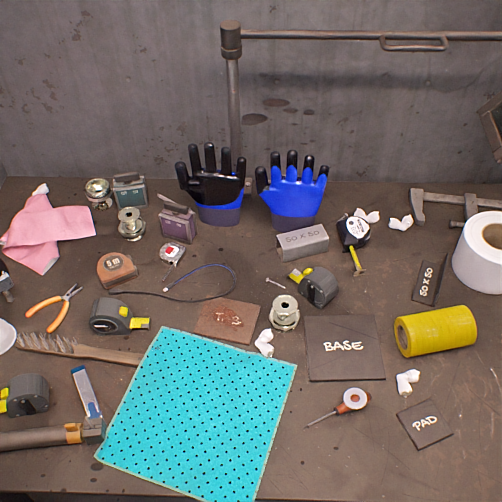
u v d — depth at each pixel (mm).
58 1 1212
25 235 1308
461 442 1022
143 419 1054
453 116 1406
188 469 994
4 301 1231
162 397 1081
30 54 1312
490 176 1555
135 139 1496
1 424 1051
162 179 1478
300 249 1272
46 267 1291
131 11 1224
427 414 1046
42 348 1136
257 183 1259
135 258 1306
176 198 1432
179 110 1420
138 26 1250
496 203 1390
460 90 1348
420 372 1113
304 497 963
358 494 966
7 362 1135
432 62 1294
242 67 1320
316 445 1021
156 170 1578
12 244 1292
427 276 1259
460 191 1439
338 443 1023
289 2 1197
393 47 1081
